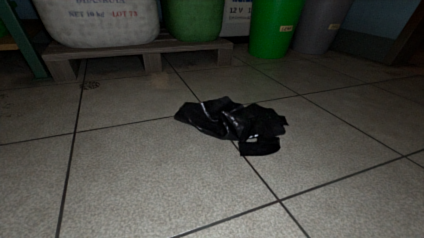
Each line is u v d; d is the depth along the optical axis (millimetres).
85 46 644
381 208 309
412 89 685
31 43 601
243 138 419
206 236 266
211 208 300
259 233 272
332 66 857
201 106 477
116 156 381
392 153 414
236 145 418
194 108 462
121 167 359
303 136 451
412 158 403
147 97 577
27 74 684
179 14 682
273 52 892
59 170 349
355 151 415
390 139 452
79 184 327
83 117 484
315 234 273
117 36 646
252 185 336
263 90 640
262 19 816
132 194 315
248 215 293
